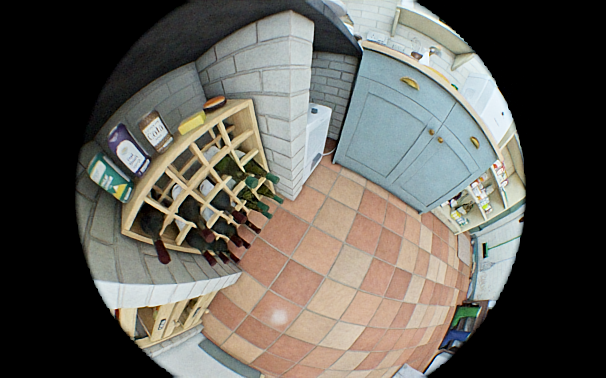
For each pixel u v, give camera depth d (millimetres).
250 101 271
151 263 95
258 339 295
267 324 373
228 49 127
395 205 784
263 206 483
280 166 525
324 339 315
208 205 340
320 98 839
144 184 109
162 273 109
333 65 527
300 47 131
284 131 343
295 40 108
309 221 714
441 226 656
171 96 190
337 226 702
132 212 78
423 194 580
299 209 751
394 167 625
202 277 240
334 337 318
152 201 138
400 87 263
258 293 479
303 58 165
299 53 145
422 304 310
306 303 464
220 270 377
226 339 243
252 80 222
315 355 233
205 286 246
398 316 322
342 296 479
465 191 438
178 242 240
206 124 200
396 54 136
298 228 691
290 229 686
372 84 337
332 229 692
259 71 192
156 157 152
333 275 550
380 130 515
